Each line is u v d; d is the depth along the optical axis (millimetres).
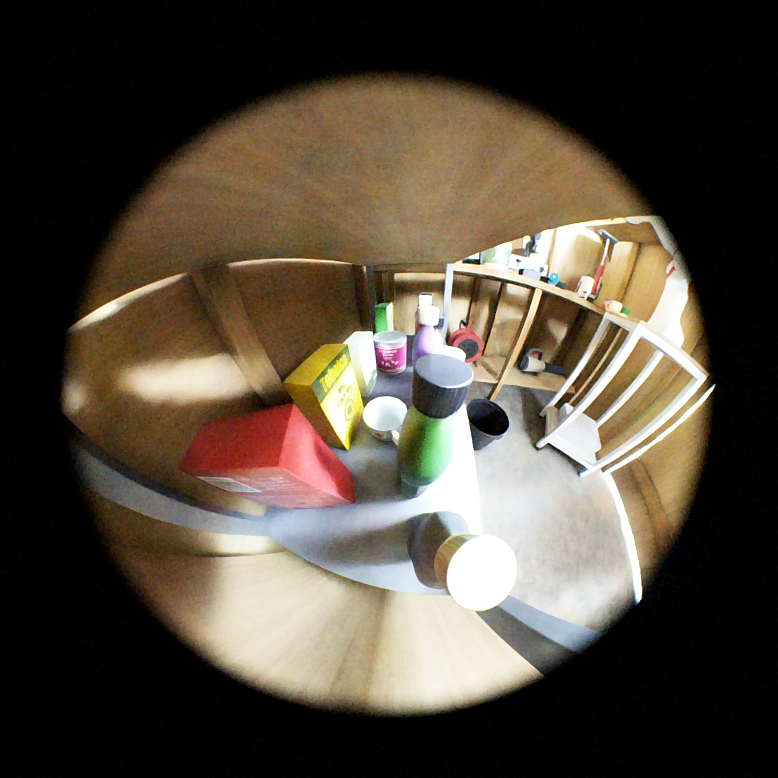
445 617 77
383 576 124
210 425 94
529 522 394
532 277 414
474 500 197
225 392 162
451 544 54
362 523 188
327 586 133
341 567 133
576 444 470
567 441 518
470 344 889
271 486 95
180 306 72
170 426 78
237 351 153
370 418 319
